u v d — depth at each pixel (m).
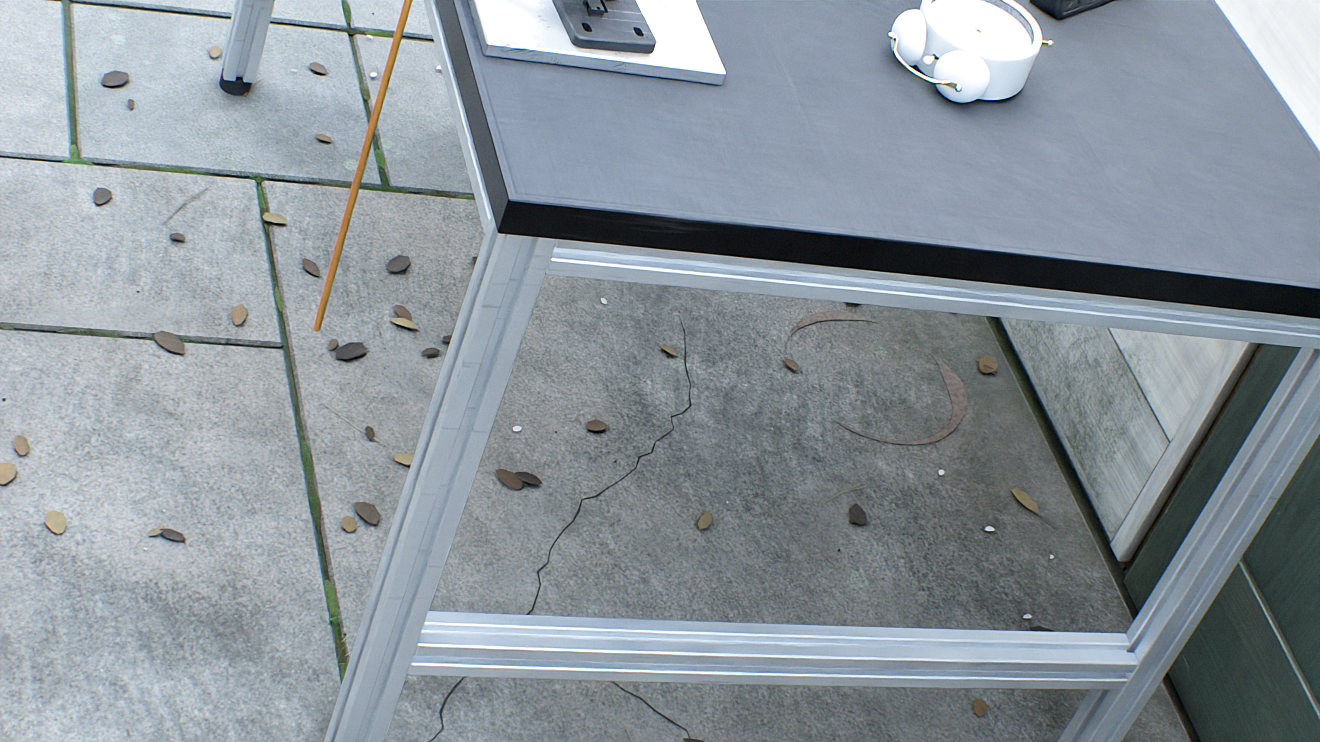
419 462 1.941
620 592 2.516
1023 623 2.681
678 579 2.560
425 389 2.669
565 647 2.114
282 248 2.783
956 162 1.959
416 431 2.610
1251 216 2.054
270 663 2.284
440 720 2.298
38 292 2.588
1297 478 2.483
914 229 1.859
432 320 2.767
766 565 2.621
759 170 1.854
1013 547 2.781
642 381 2.802
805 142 1.907
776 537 2.663
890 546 2.712
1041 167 1.998
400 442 2.588
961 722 2.524
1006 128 2.031
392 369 2.678
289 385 2.605
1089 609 2.737
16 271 2.603
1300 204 2.102
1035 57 2.151
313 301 2.726
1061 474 2.921
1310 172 2.158
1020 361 3.091
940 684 2.284
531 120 1.808
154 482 2.421
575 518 2.583
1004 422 2.967
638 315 2.899
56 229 2.680
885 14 2.121
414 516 1.945
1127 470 2.799
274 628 2.321
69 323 2.565
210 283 2.693
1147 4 2.321
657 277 1.822
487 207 1.810
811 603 2.596
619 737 2.355
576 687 2.390
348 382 2.637
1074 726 2.450
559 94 1.848
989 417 2.965
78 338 2.551
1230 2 2.651
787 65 1.994
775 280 1.855
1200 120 2.163
